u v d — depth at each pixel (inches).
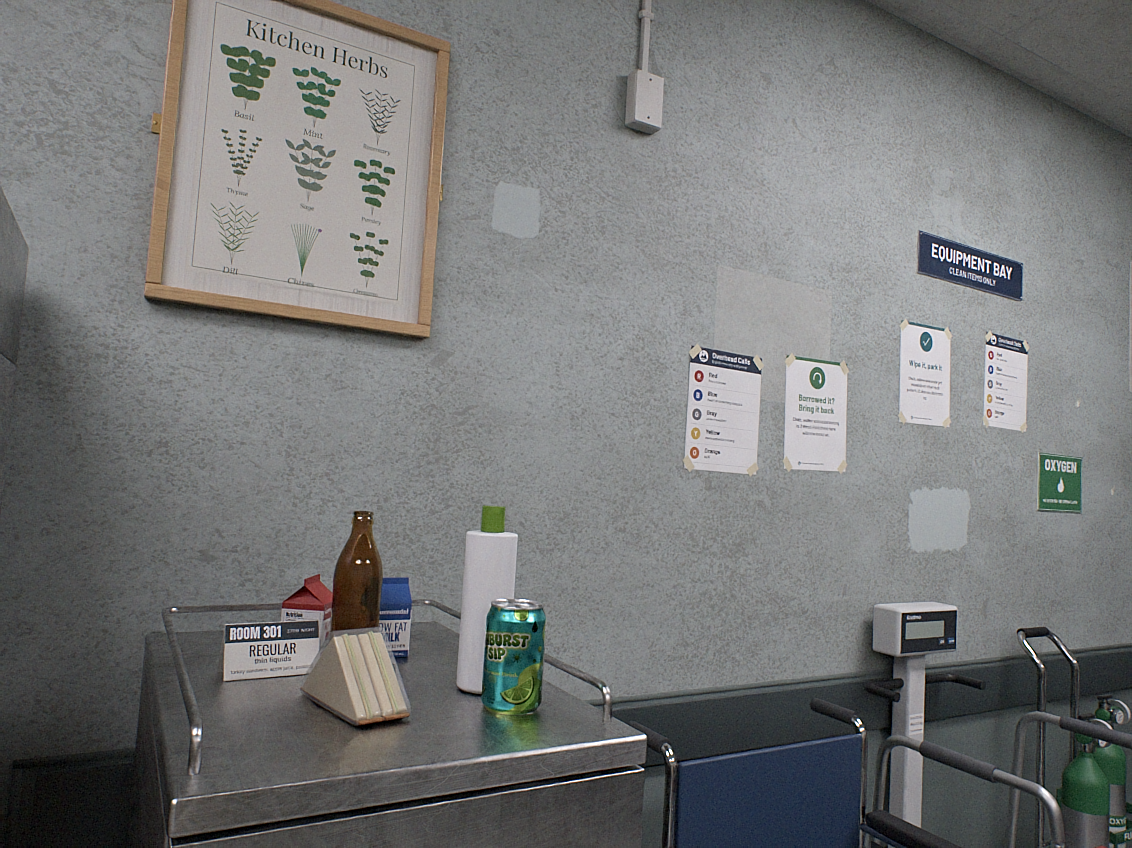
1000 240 93.60
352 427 54.60
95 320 47.13
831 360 78.60
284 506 52.21
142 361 48.31
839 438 78.79
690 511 69.17
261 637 36.99
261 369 51.74
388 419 55.89
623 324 66.20
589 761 30.15
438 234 58.18
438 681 37.64
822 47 79.27
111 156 47.80
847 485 79.23
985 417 90.97
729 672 70.85
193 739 25.10
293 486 52.53
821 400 77.67
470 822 27.66
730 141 72.76
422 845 26.77
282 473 52.21
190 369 49.63
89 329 46.96
